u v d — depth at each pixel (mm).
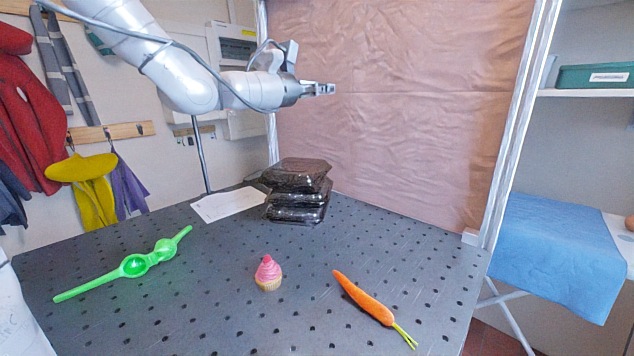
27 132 1020
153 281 593
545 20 487
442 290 547
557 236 717
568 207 878
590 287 632
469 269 608
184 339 452
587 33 849
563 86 731
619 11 791
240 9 1705
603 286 615
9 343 270
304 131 1123
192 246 724
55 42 1090
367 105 858
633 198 879
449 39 637
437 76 680
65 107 1103
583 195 966
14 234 1138
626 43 799
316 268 623
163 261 663
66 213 1256
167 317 497
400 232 769
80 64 1181
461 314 489
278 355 421
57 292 567
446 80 667
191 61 341
